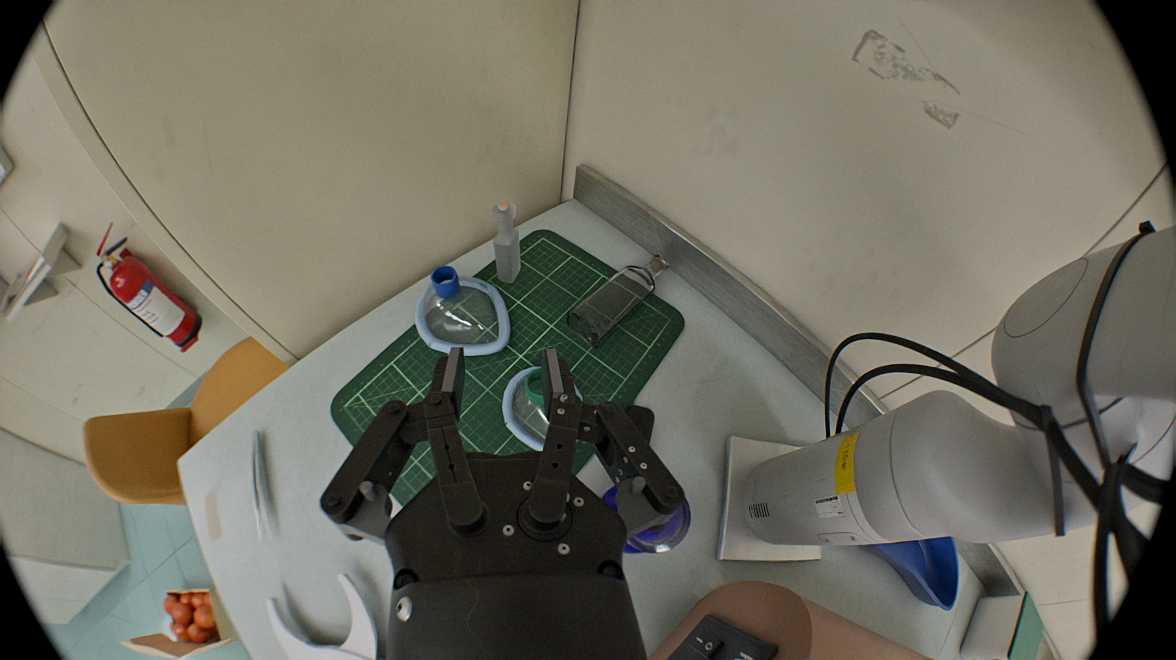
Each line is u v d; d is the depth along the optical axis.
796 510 0.197
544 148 0.434
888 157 0.178
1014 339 0.066
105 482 0.179
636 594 0.229
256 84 0.144
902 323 0.235
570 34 0.311
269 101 0.161
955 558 0.187
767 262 0.332
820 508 0.174
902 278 0.217
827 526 0.167
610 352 0.355
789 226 0.288
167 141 0.111
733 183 0.310
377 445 0.110
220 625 0.445
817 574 0.234
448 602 0.055
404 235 0.369
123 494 0.190
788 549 0.243
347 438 0.273
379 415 0.123
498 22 0.248
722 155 0.299
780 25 0.176
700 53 0.243
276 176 0.207
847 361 0.308
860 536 0.143
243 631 0.140
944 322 0.196
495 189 0.427
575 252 0.430
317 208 0.260
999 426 0.093
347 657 0.151
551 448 0.119
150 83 0.075
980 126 0.103
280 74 0.153
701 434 0.316
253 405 0.271
